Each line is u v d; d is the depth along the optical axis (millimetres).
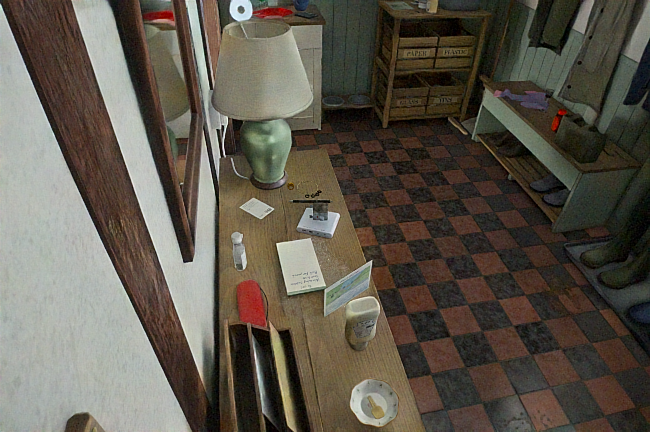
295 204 1354
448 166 2988
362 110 3629
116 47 454
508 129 2794
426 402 1681
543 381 1751
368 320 885
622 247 2210
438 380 1754
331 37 3270
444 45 3049
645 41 2104
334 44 3310
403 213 2584
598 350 1864
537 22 2652
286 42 1102
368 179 2850
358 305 876
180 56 862
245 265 1133
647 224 2088
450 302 2069
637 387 1725
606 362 1818
